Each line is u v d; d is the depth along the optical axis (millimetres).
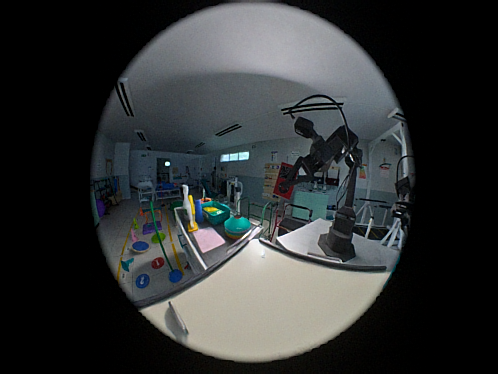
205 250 372
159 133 1997
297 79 755
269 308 93
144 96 548
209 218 636
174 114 1373
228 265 201
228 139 3452
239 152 4411
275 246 274
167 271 598
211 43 329
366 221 1319
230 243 460
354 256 172
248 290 135
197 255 317
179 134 2471
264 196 3340
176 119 1582
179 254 946
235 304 100
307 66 525
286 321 61
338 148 142
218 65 619
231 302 103
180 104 1143
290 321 59
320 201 2014
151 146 2967
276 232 1887
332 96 786
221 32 239
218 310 81
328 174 2164
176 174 5447
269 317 75
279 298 113
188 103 1187
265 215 2765
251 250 269
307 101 1050
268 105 1426
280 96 1150
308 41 243
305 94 972
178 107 1204
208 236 486
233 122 2073
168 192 3612
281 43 350
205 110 1518
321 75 560
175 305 56
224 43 361
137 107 633
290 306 90
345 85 495
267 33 270
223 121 2059
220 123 2151
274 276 172
